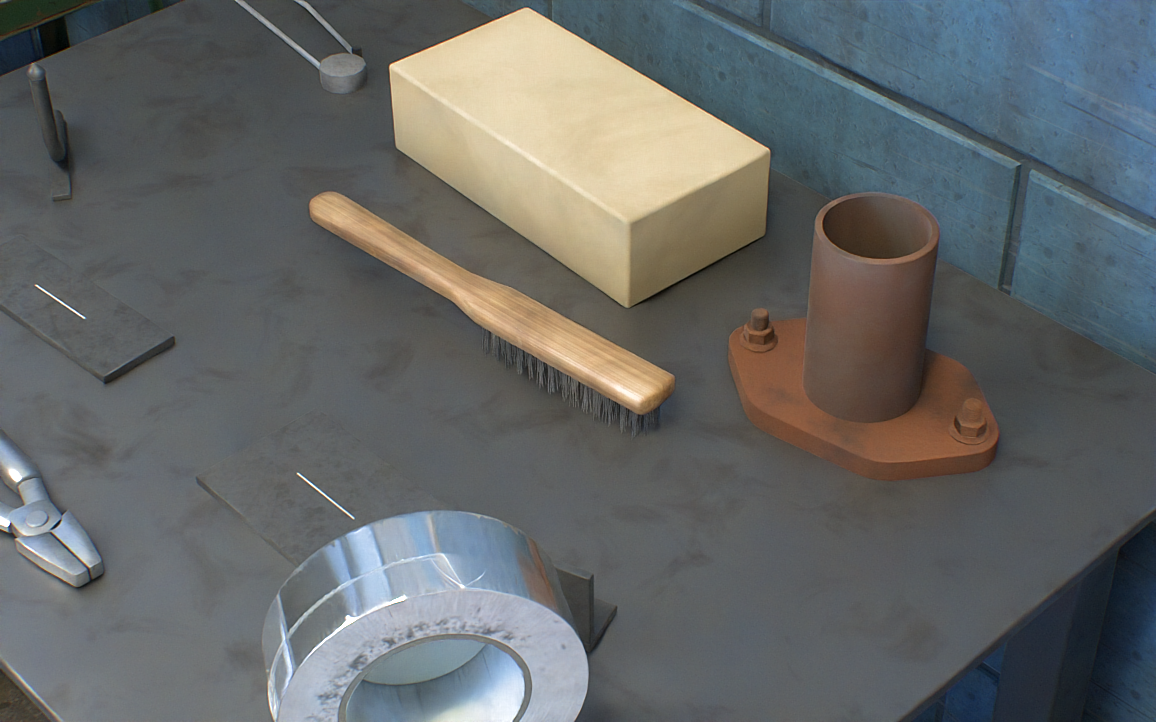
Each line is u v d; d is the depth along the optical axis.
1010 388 1.104
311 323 1.156
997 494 1.038
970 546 1.008
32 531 1.008
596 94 1.227
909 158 1.211
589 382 1.068
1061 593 0.991
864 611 0.974
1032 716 1.202
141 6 1.885
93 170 1.283
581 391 1.098
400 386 1.111
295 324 1.156
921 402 1.074
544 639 0.836
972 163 1.174
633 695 0.934
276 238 1.222
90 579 0.997
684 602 0.980
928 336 1.141
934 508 1.030
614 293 1.164
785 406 1.073
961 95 1.157
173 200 1.255
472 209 1.244
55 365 1.129
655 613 0.975
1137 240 1.106
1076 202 1.127
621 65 1.254
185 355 1.135
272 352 1.136
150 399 1.105
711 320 1.154
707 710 0.926
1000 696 1.217
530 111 1.213
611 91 1.230
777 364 1.101
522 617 0.824
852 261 0.998
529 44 1.275
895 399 1.055
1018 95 1.124
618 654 0.954
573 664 0.851
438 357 1.131
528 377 1.116
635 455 1.064
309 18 1.432
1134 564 1.224
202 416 1.093
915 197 1.223
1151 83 1.052
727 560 1.002
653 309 1.163
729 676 0.942
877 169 1.237
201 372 1.123
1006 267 1.198
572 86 1.235
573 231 1.170
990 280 1.207
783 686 0.937
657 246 1.150
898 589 0.985
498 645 0.831
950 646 0.956
